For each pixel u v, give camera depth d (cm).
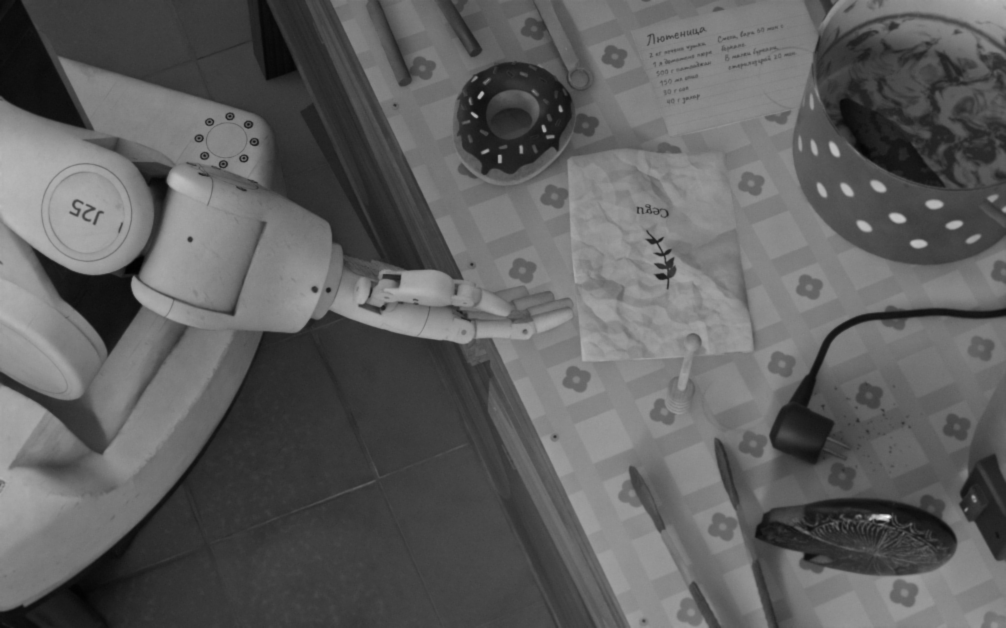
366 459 250.1
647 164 176.1
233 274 148.9
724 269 171.5
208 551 244.3
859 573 158.7
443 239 173.9
